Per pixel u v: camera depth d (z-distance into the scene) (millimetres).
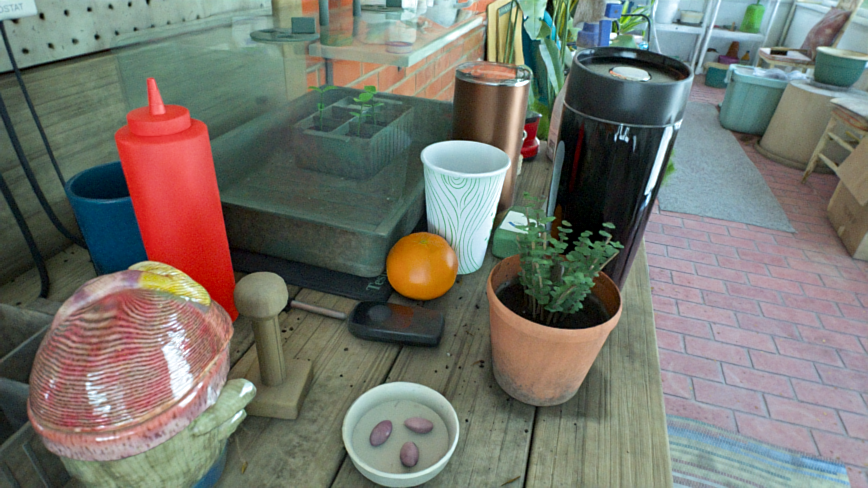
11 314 333
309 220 435
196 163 329
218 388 252
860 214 2331
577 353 317
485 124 497
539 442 329
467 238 461
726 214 2608
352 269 462
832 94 3104
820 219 2651
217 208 360
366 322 398
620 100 311
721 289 2037
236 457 307
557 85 2185
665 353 1697
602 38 626
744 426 1449
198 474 259
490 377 376
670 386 1568
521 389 347
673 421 1441
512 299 363
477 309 444
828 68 3149
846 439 1425
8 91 410
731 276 2125
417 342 393
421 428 321
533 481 305
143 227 342
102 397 205
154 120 311
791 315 1914
